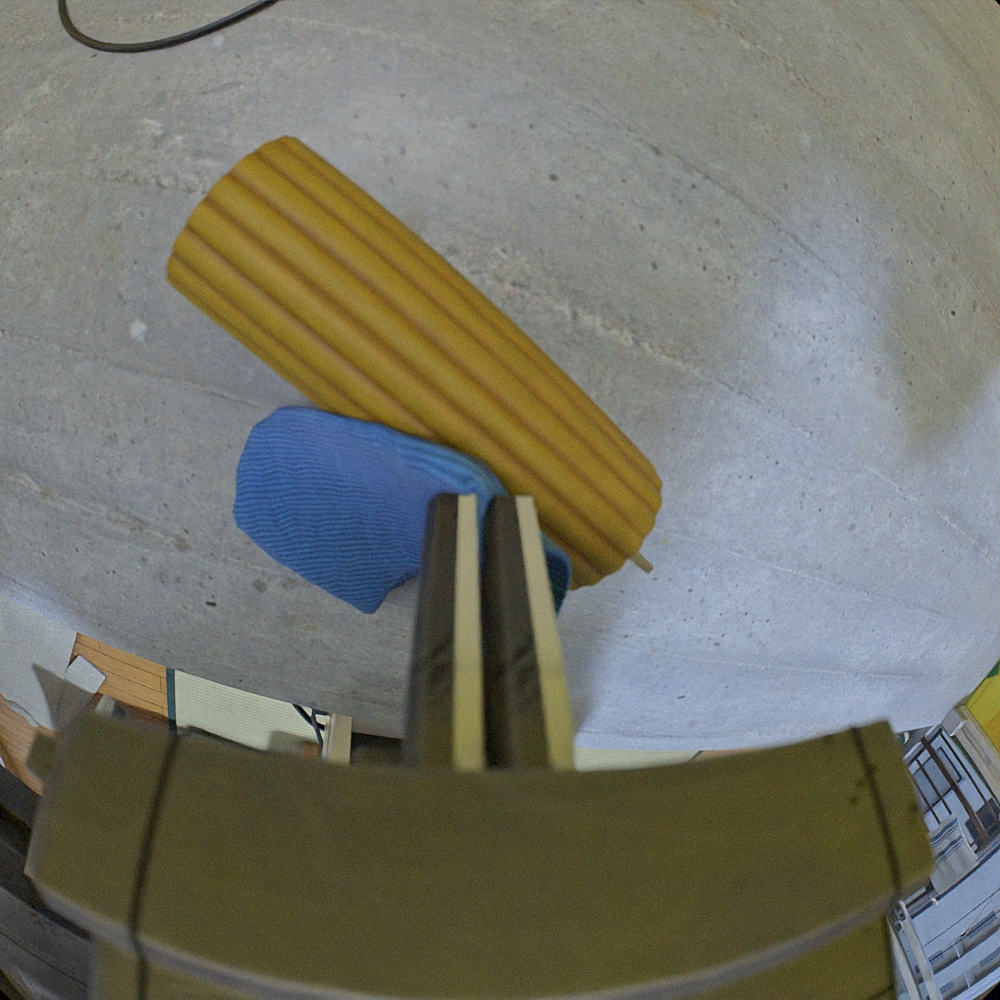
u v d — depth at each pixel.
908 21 0.092
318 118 0.116
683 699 0.257
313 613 0.195
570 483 0.128
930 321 0.171
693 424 0.180
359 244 0.099
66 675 1.157
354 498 0.151
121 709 0.097
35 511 0.155
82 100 0.089
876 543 0.229
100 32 0.075
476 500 0.101
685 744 0.283
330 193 0.096
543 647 0.067
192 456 0.158
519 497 0.099
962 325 0.174
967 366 0.186
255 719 1.307
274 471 0.150
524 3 0.104
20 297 0.117
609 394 0.170
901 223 0.148
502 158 0.130
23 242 0.107
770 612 0.236
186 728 1.306
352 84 0.112
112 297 0.128
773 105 0.125
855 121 0.126
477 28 0.108
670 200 0.141
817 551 0.222
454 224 0.138
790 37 0.109
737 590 0.224
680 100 0.124
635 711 0.255
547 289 0.151
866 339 0.172
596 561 0.139
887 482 0.210
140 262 0.125
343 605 0.195
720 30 0.110
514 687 0.061
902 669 0.310
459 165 0.130
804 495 0.204
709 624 0.231
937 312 0.169
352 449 0.125
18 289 0.115
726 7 0.105
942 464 0.213
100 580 0.174
